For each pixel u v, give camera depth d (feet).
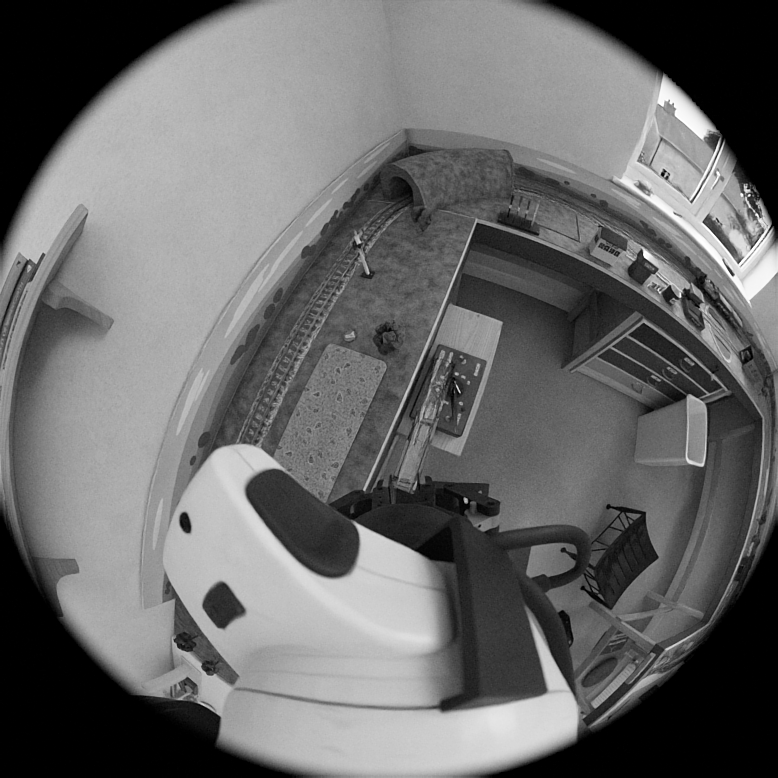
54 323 0.391
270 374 1.961
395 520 0.305
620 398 3.985
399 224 2.365
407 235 2.291
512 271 4.655
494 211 2.314
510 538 0.182
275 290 2.011
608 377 3.769
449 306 2.247
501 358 4.634
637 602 2.129
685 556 1.981
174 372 1.380
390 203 2.523
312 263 2.325
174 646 0.964
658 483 3.164
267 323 2.083
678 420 2.421
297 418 1.808
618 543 2.349
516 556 1.507
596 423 3.940
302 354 1.978
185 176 0.814
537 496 3.732
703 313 1.537
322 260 2.318
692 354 1.833
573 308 4.431
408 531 0.273
